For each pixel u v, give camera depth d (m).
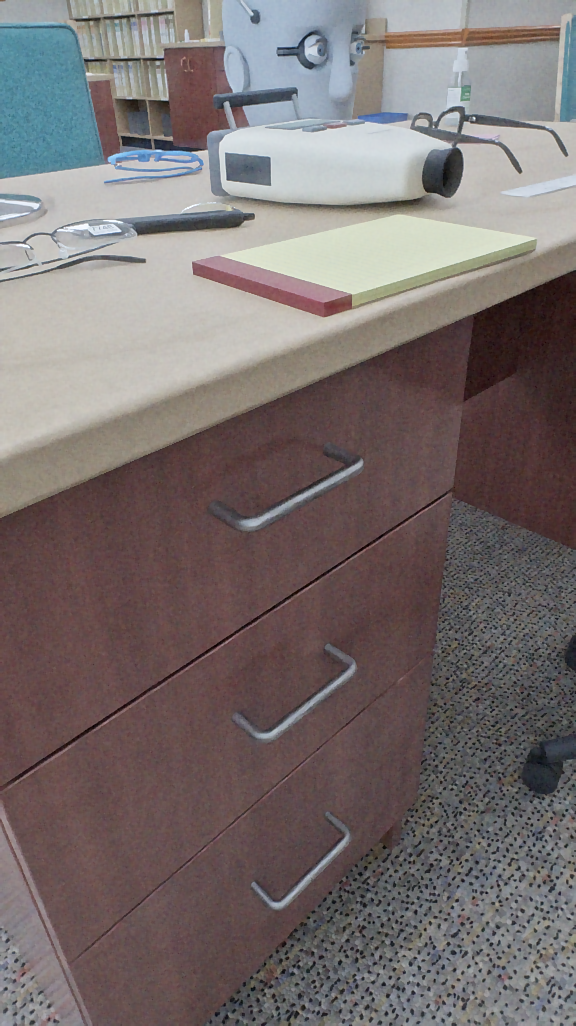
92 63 7.546
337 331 0.378
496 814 0.956
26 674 0.357
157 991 0.580
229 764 0.525
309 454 0.450
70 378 0.324
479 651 1.210
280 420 0.418
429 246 0.477
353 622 0.575
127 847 0.475
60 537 0.340
